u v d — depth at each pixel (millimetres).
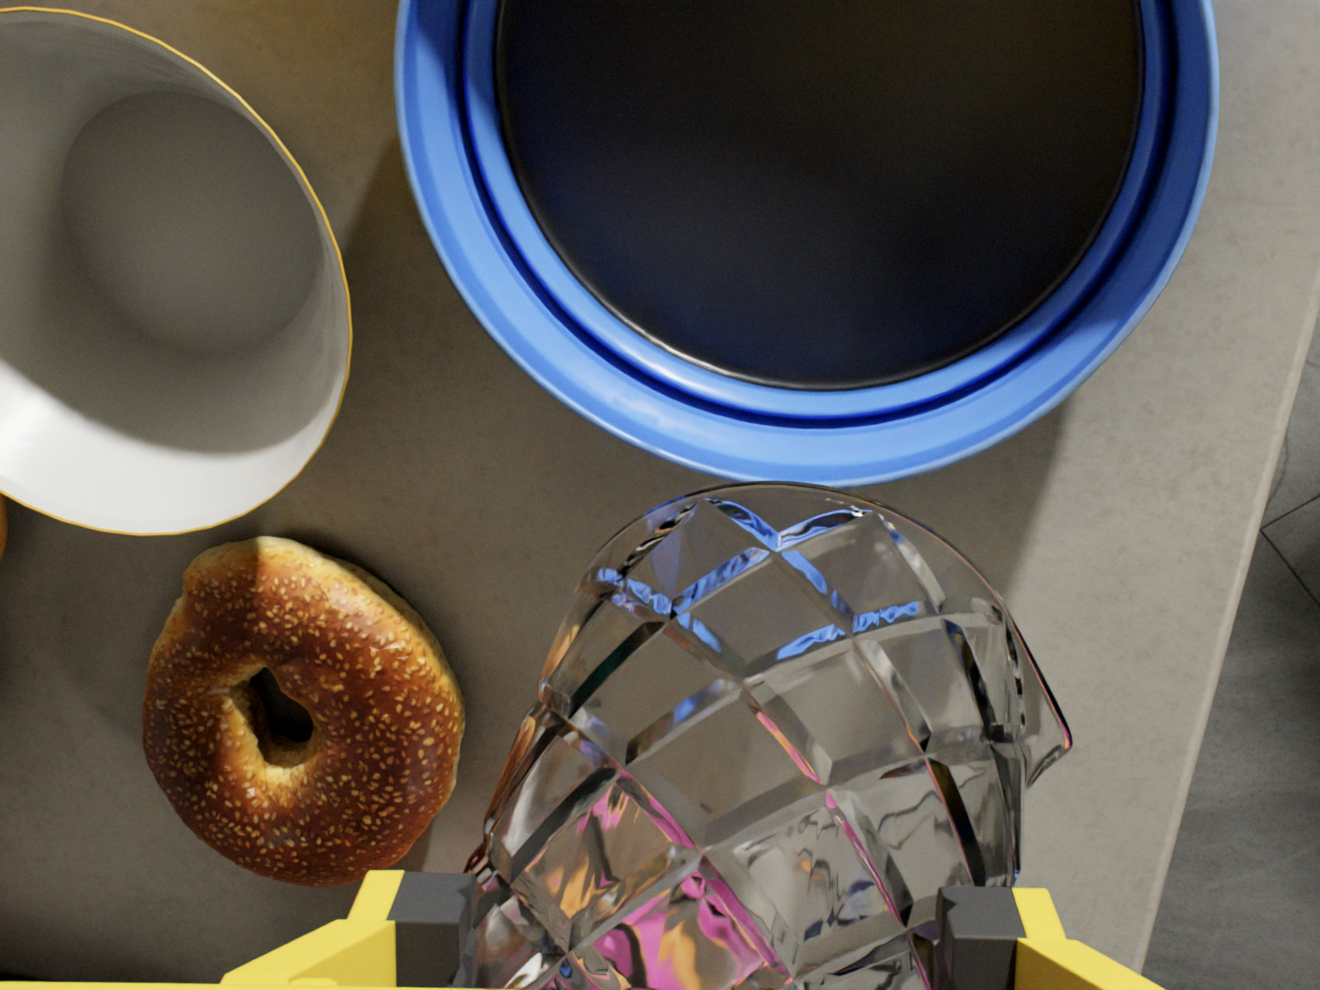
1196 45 390
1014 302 439
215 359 490
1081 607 472
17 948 605
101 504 462
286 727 544
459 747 521
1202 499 452
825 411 451
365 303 479
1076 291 425
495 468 491
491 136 442
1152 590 466
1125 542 462
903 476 430
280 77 457
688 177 440
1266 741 1483
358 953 230
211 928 584
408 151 422
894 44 416
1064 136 419
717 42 424
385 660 498
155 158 471
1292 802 1502
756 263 446
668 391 460
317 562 503
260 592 499
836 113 425
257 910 576
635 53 431
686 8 423
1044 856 506
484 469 492
